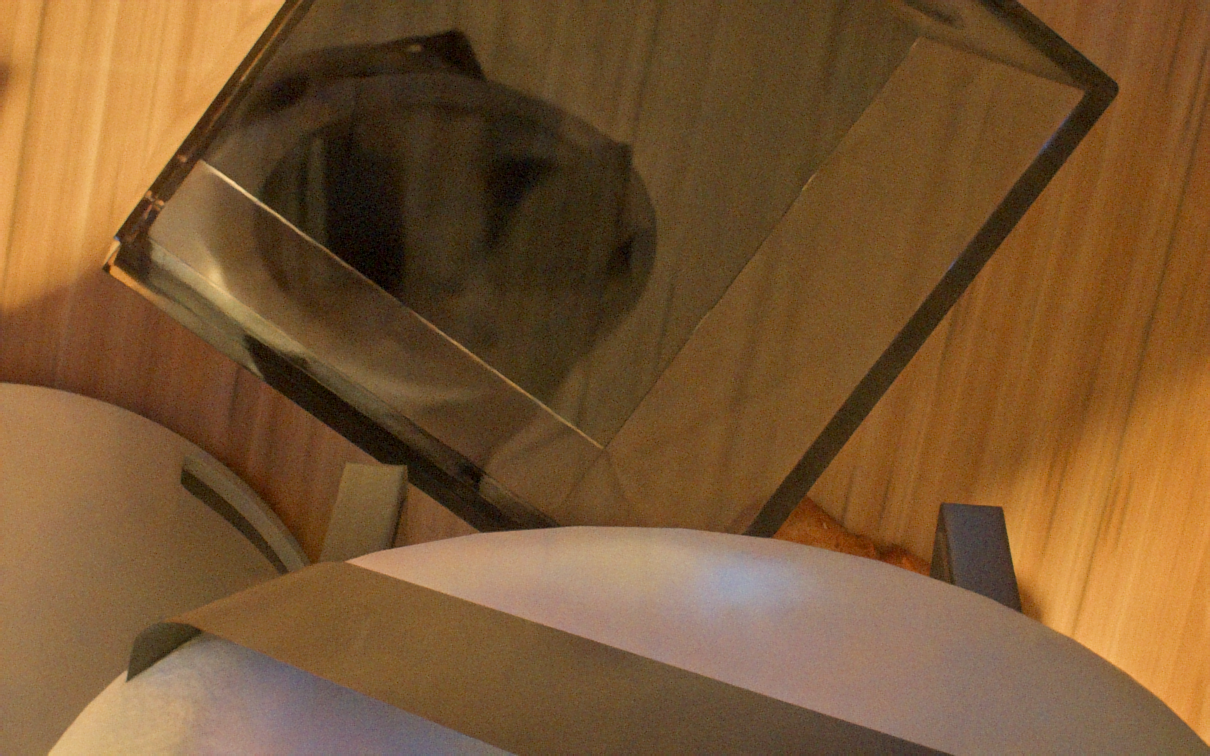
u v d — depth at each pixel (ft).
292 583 0.394
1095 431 1.113
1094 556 1.127
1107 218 1.089
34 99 1.010
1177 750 0.398
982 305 1.090
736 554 0.404
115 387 1.044
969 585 0.486
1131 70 1.074
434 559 0.405
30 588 0.767
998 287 1.089
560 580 0.391
